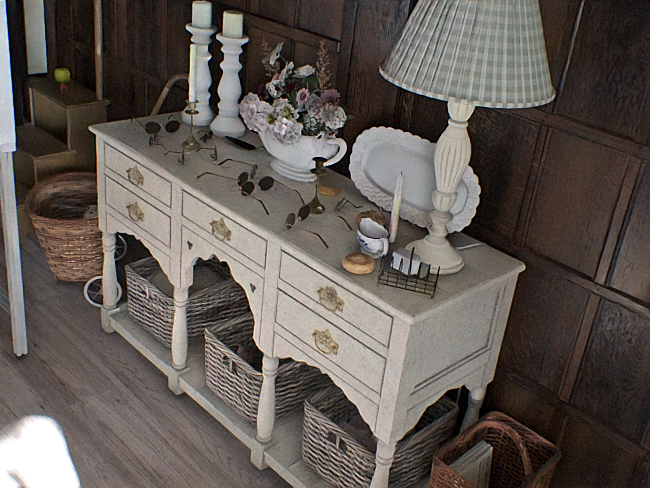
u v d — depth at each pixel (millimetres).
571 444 2336
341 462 2355
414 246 2145
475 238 2411
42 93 3775
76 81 4047
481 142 2312
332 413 2564
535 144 2170
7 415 2685
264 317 2355
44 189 3440
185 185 2457
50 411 2728
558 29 2046
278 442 2584
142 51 3524
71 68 4028
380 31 2478
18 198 3710
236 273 2410
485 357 2301
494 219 2344
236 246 2373
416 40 1808
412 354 1977
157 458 2581
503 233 2332
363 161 2493
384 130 2415
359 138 2485
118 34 3637
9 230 2723
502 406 2493
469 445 2336
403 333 1937
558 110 2101
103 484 2452
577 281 2174
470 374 2277
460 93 1751
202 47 2866
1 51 2447
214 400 2741
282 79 2551
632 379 2137
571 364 2255
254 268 2332
